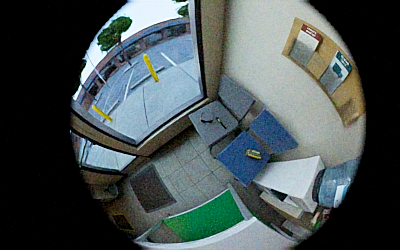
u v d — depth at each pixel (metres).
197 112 0.919
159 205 0.654
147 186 0.785
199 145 1.217
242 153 0.727
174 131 1.074
